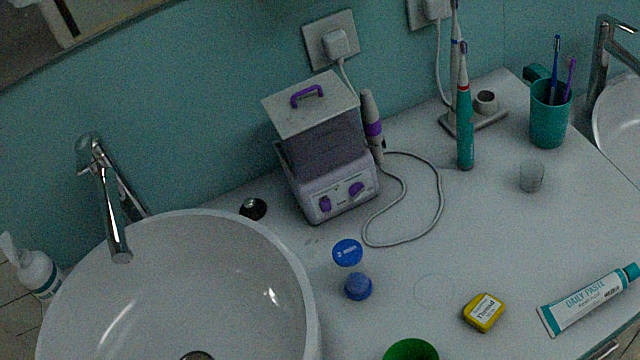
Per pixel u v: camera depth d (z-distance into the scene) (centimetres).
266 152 91.6
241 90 81.5
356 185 80.3
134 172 82.9
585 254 69.9
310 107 72.7
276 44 78.7
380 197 85.7
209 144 85.6
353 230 82.4
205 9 70.3
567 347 61.6
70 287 68.9
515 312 67.0
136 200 76.4
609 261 68.1
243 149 89.1
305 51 81.5
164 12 68.0
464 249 75.7
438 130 92.9
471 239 76.6
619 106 103.5
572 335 62.5
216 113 82.3
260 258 72.7
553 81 80.6
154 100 76.2
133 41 68.8
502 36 95.8
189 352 70.8
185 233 75.2
